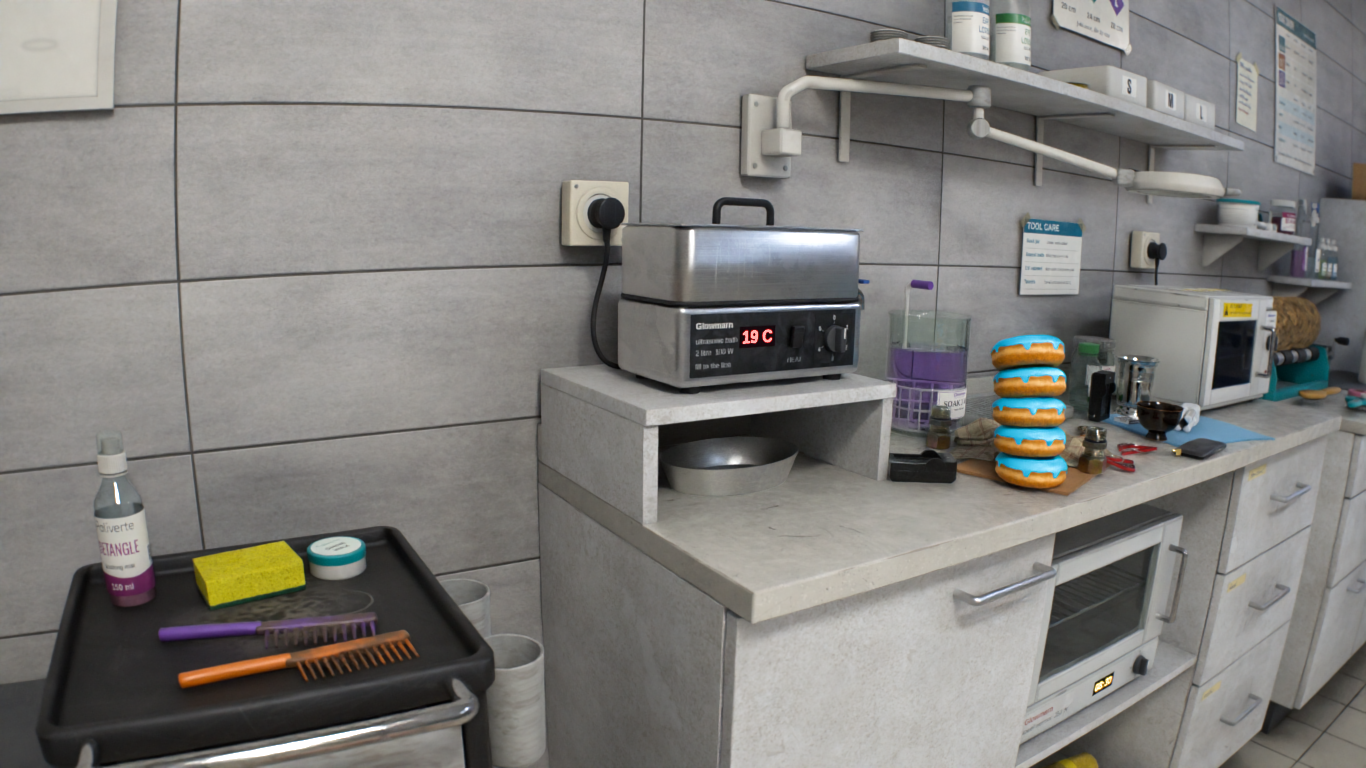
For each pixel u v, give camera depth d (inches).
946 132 57.43
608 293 46.41
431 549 43.77
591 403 39.41
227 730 21.81
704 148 47.77
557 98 42.74
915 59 45.03
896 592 35.11
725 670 31.79
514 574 46.55
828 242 40.35
